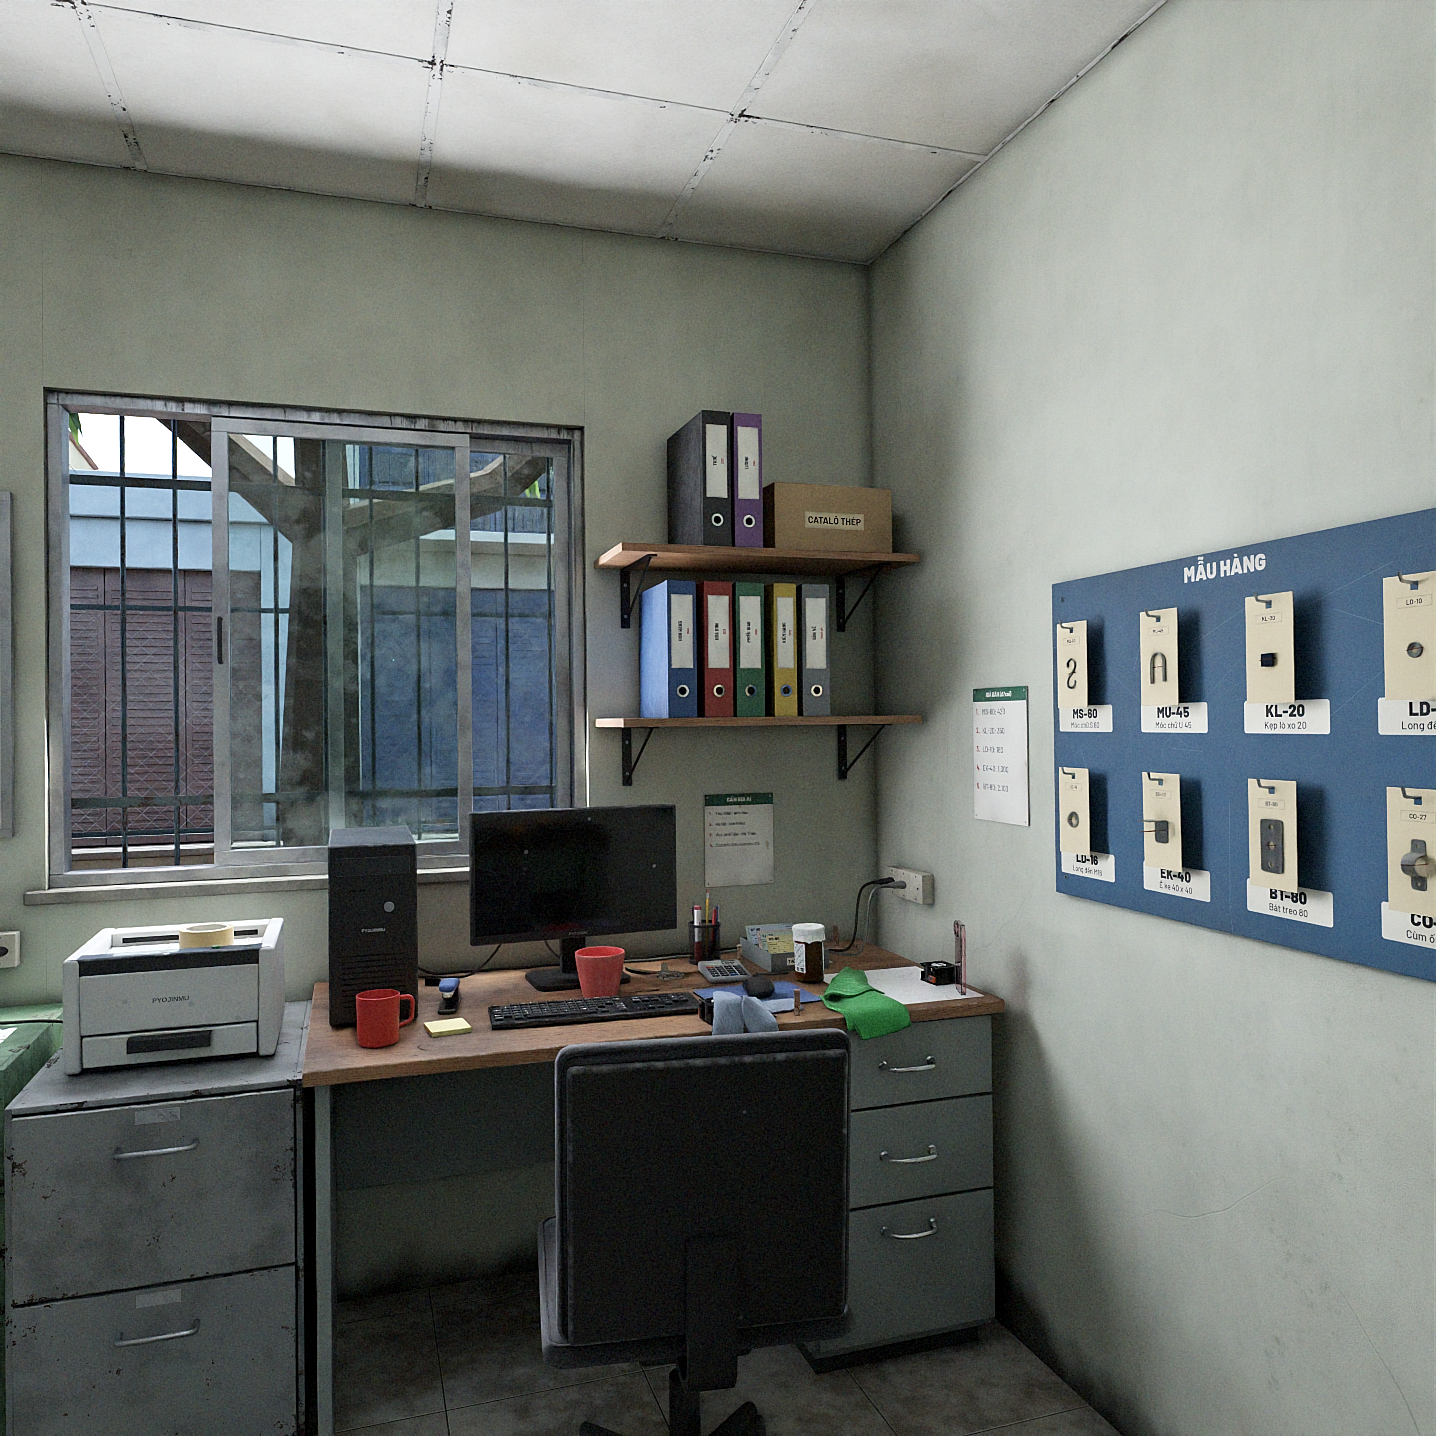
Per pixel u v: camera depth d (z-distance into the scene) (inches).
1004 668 95.40
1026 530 92.13
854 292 119.05
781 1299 62.31
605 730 109.93
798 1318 62.59
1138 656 78.07
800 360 116.98
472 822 96.91
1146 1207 78.83
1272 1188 67.99
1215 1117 72.44
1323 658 63.23
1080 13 77.24
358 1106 100.15
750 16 77.16
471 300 106.34
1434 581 55.54
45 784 94.66
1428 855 55.97
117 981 80.05
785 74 84.14
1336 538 62.33
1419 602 56.31
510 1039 82.17
